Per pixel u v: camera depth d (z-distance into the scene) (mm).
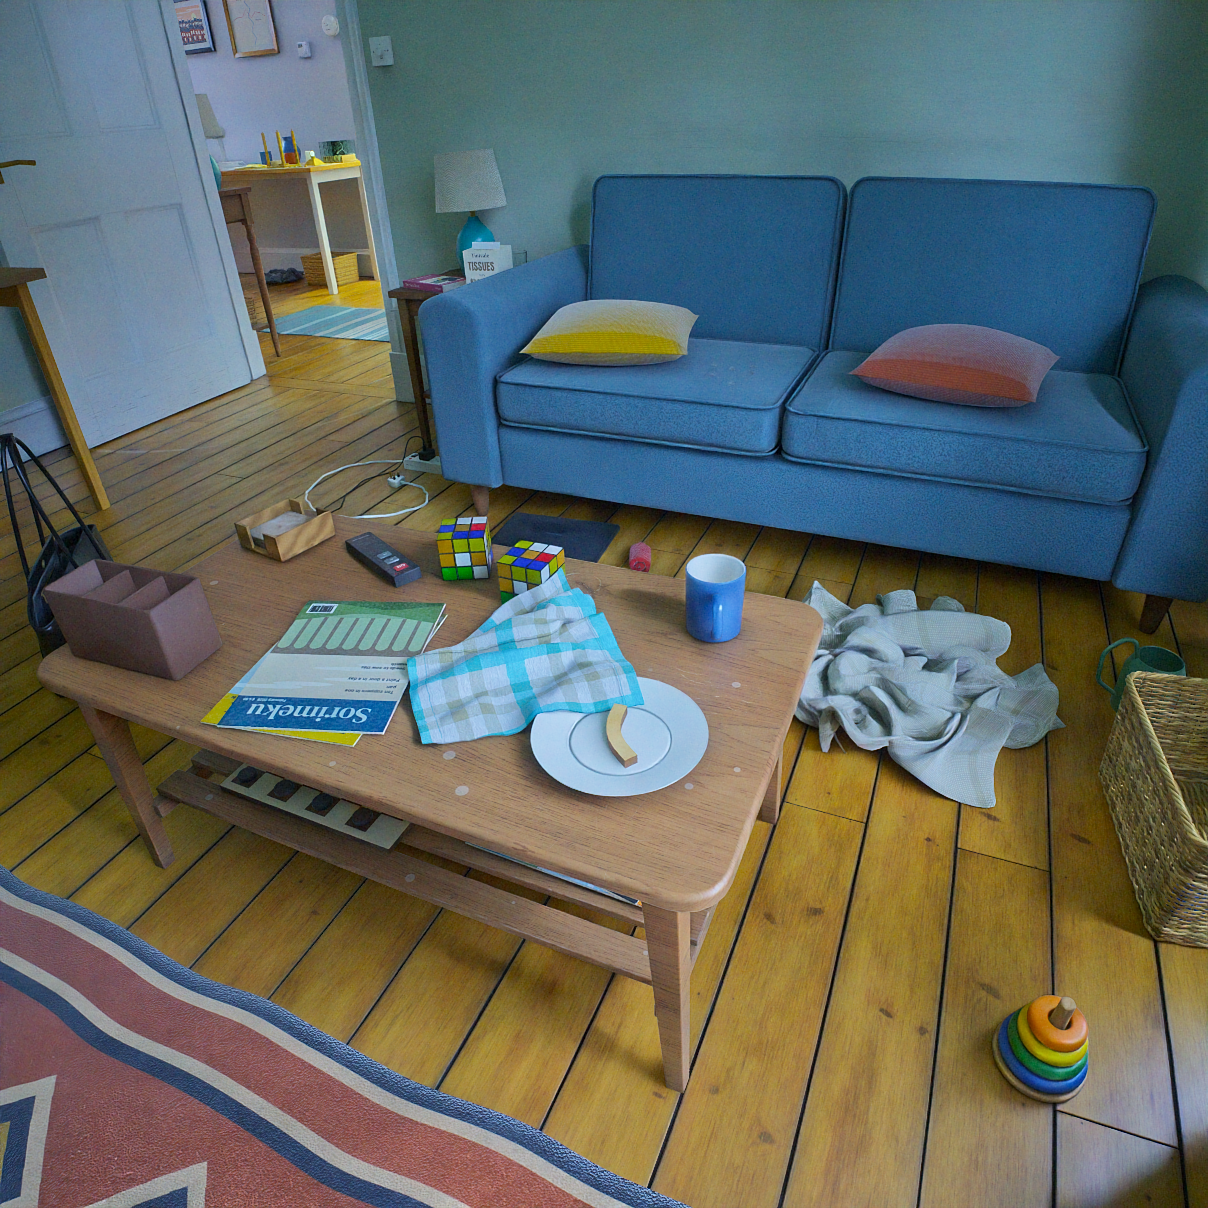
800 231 2144
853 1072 980
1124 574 1638
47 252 2681
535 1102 963
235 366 3520
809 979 1091
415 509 2411
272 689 990
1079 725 1507
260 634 1111
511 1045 1026
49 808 1401
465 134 2641
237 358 3521
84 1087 972
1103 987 1057
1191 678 1275
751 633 1076
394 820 1151
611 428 1962
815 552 2112
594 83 2400
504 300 2065
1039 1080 927
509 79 2491
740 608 1046
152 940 1168
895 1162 889
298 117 5458
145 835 1239
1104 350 1955
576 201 2614
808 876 1239
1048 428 1618
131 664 1037
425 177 2778
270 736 928
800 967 1107
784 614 1113
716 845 774
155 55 2862
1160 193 1986
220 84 5558
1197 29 1787
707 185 2204
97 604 991
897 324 2119
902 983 1080
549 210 2666
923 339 1757
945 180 1977
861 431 1719
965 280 2020
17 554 2259
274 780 1226
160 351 3159
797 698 967
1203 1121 901
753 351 2135
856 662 1589
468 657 1002
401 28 2536
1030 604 1870
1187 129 1895
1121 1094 936
